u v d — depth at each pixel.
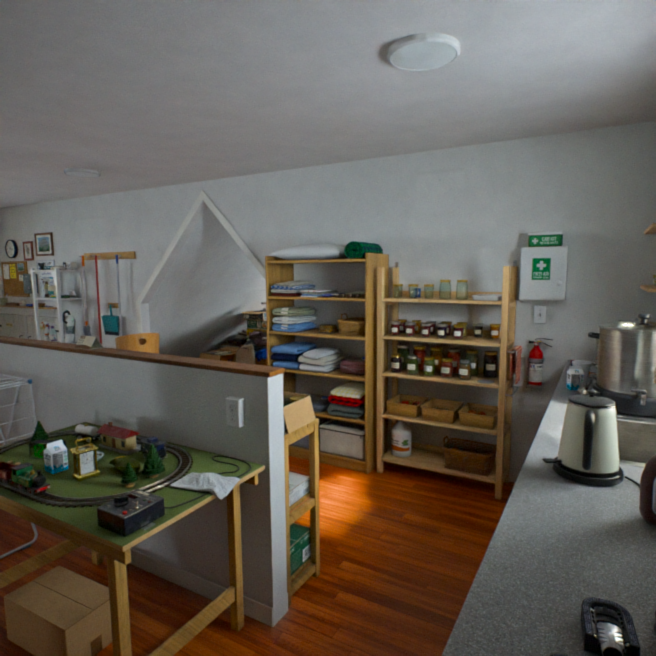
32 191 5.048
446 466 3.370
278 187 4.120
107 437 2.120
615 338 1.939
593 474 1.312
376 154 3.545
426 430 3.689
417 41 1.748
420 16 1.622
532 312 3.221
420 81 2.180
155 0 1.515
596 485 1.302
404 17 1.628
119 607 1.488
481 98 2.402
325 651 1.899
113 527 1.438
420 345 3.589
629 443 1.863
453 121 2.770
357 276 3.838
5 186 4.746
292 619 2.075
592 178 2.966
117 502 1.487
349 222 3.822
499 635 0.775
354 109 2.552
